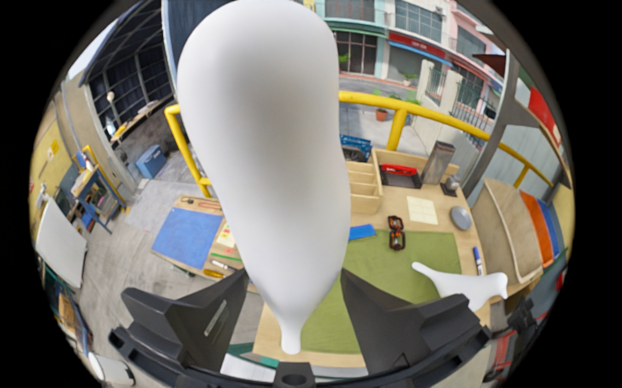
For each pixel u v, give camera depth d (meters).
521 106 0.147
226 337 0.071
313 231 0.053
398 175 0.548
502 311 0.576
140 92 1.446
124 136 1.426
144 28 0.536
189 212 0.922
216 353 0.058
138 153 1.722
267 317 0.305
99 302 0.694
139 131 1.645
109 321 0.616
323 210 0.051
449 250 0.364
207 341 0.055
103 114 0.952
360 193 0.467
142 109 1.495
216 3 0.551
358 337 0.078
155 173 1.897
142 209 1.526
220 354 0.062
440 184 0.517
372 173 0.498
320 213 0.050
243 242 0.058
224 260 0.743
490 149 0.369
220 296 0.073
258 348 0.260
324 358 0.246
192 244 0.789
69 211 1.301
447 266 0.337
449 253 0.359
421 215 0.446
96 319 0.528
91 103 0.659
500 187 0.442
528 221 0.293
